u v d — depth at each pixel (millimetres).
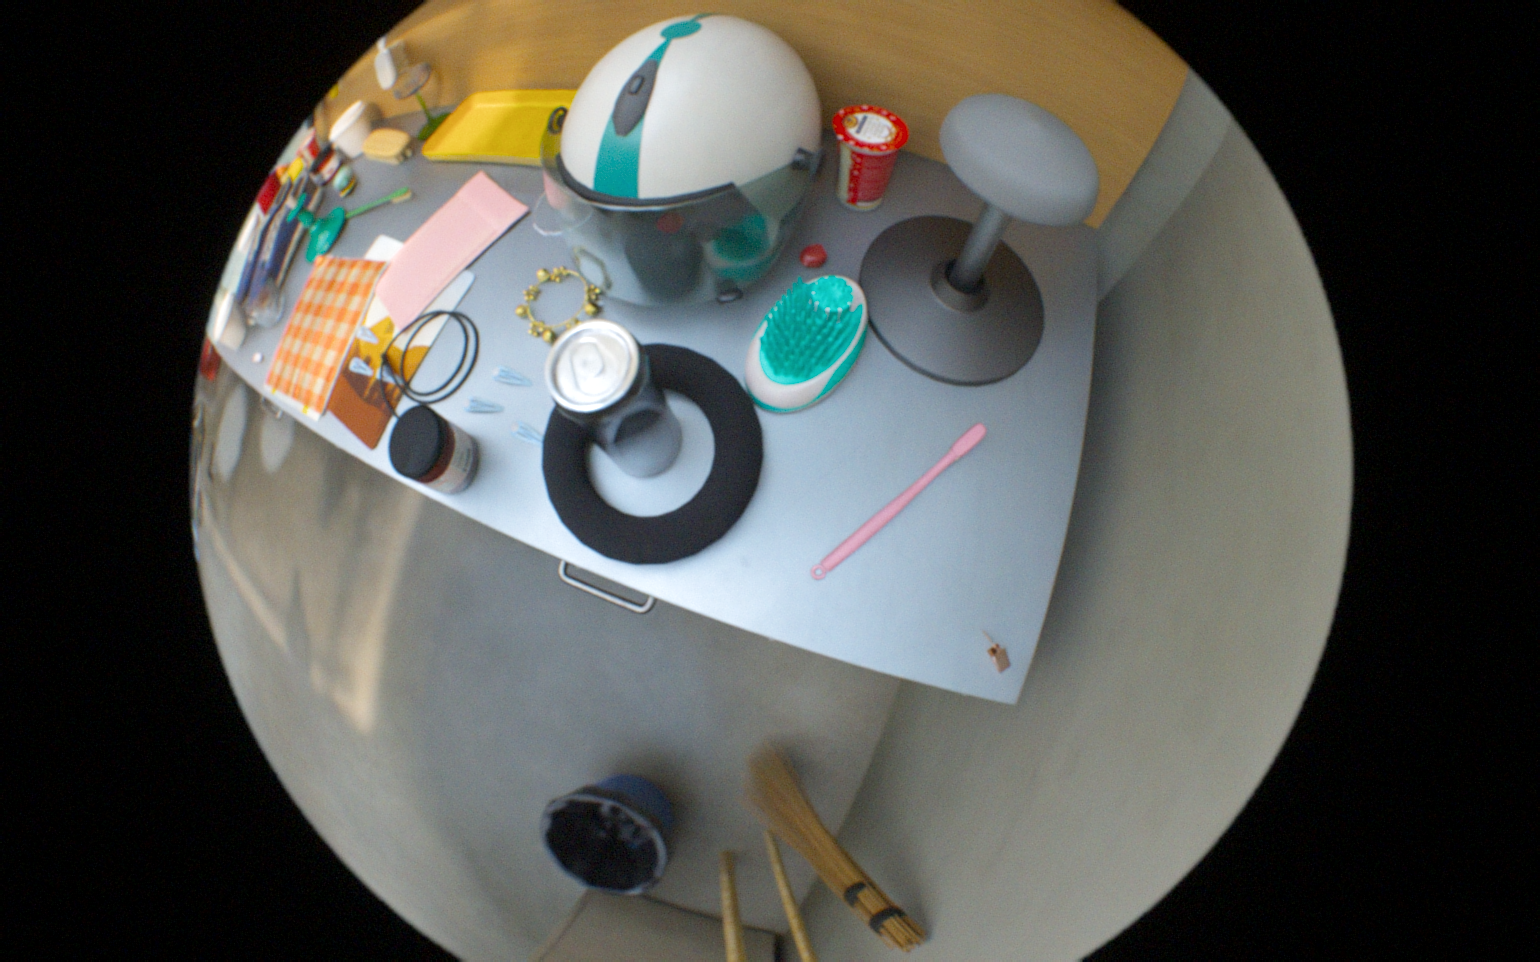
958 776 687
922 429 518
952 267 557
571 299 551
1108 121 403
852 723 1221
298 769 1095
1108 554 534
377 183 618
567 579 585
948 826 628
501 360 538
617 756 1202
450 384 533
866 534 488
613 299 550
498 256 568
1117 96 360
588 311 536
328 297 565
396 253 570
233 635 1201
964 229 553
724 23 354
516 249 569
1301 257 196
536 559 1308
